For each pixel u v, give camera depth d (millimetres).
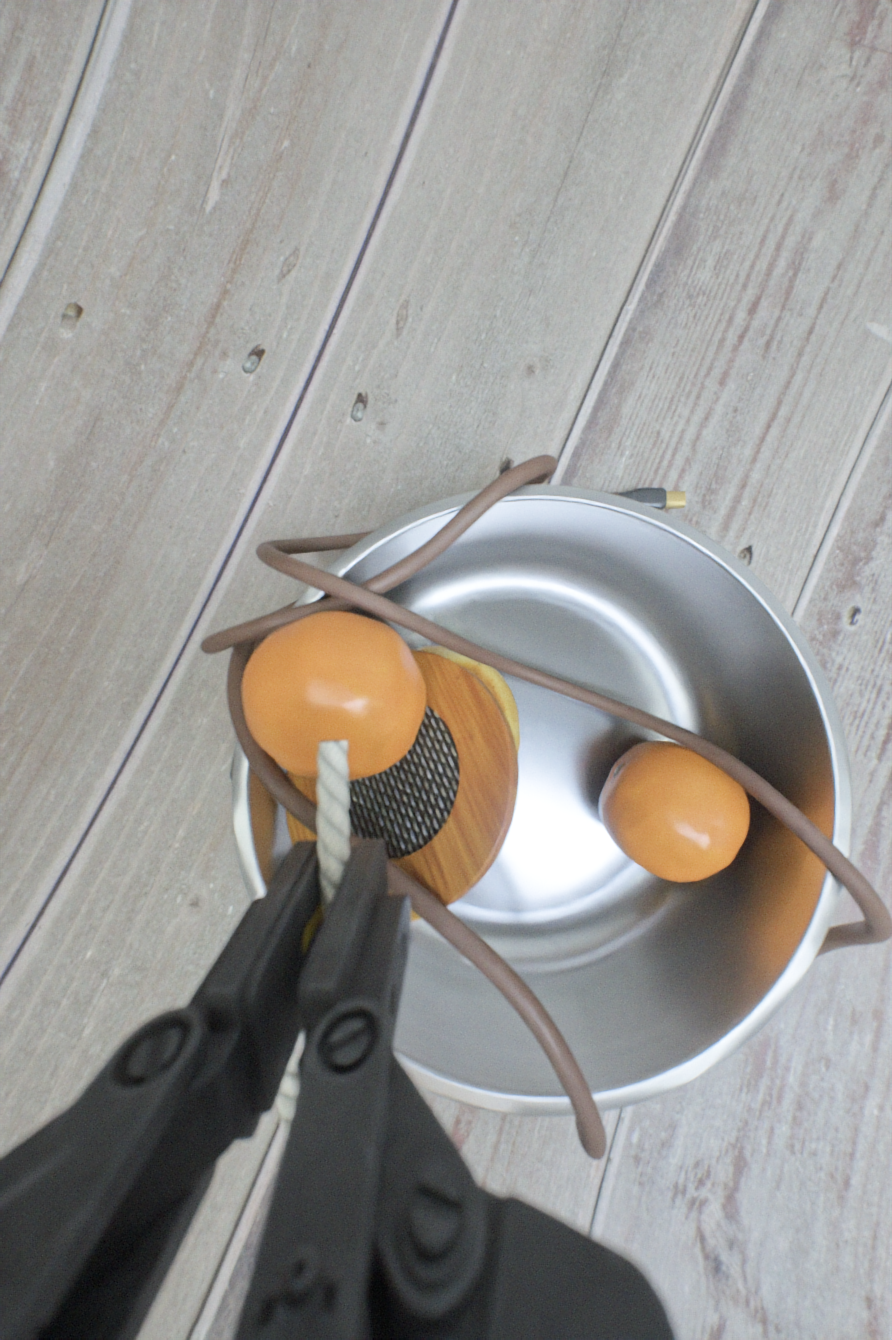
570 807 242
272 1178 236
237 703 163
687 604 220
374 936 101
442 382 266
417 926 228
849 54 284
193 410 260
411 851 167
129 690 249
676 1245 240
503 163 276
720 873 219
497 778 160
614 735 245
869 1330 241
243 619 253
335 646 139
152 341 262
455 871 158
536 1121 241
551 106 278
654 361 271
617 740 245
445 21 279
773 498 267
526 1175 239
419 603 244
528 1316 59
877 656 263
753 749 218
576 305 272
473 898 237
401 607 174
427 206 273
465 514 171
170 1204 79
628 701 246
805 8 285
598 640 248
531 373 268
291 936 100
